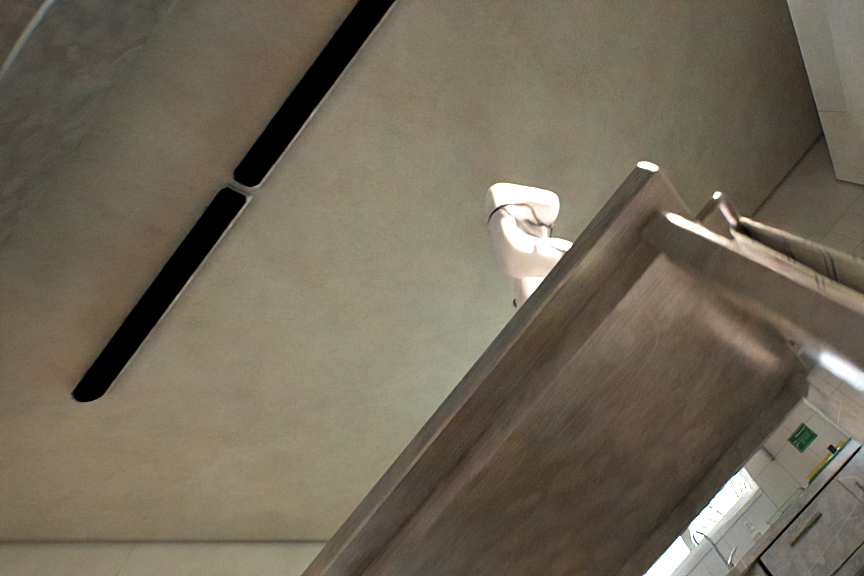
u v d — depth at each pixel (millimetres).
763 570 1501
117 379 1655
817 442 2097
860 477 1426
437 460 427
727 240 3241
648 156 2456
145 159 1398
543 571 676
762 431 799
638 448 635
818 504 1469
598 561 772
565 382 470
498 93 1862
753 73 2552
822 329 233
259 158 1486
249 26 1369
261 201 1616
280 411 2074
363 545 433
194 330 1714
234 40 1367
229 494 2154
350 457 2429
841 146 2516
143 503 1954
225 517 2208
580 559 727
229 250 1641
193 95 1382
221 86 1405
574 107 2075
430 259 2083
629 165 2418
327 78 1478
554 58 1911
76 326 1519
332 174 1692
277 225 1682
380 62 1592
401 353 2262
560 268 411
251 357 1879
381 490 427
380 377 2269
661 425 636
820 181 2965
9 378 1495
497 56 1787
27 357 1492
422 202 1927
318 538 2610
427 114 1760
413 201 1904
